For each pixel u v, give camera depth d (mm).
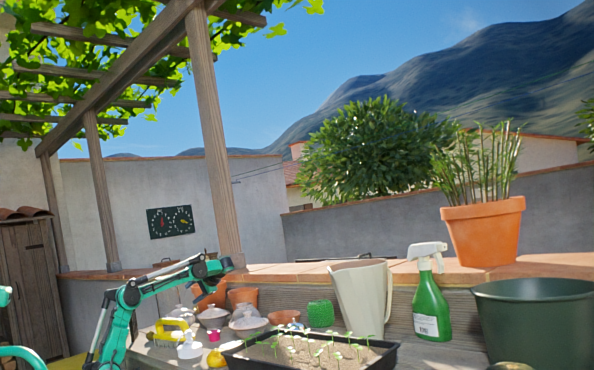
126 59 2097
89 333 3169
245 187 5301
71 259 3882
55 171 3829
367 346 818
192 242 4748
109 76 2281
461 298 915
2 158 3555
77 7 1712
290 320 1224
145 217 4389
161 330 1230
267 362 792
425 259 895
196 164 4838
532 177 3360
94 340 1044
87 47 2037
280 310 1389
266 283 1469
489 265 928
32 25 1773
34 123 3050
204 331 1317
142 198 4378
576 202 3171
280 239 5657
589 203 3114
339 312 1192
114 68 2218
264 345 936
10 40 2120
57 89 2527
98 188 2734
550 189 3281
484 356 775
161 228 4480
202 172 4886
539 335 638
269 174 5586
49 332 3270
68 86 2486
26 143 3572
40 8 1636
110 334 1002
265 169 5544
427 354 829
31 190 3690
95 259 4027
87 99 2576
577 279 700
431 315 883
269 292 1418
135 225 4312
